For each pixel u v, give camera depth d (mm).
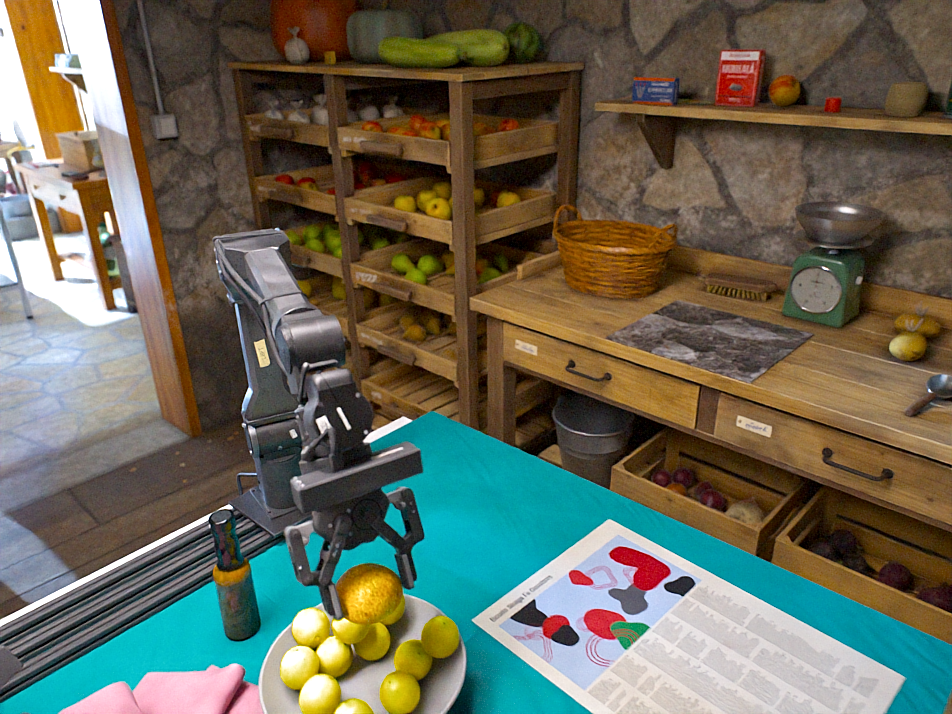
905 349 1569
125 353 3819
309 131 2395
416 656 837
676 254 2190
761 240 2029
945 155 1679
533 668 882
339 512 754
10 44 5549
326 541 769
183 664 899
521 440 2598
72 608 982
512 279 2341
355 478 692
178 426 3080
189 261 2812
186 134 2671
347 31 2356
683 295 1999
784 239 1985
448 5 2534
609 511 1158
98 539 2441
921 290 1796
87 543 2424
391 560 1063
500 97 2452
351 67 2210
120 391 3423
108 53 2420
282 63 2486
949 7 1590
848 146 1806
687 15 1980
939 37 1618
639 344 1697
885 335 1726
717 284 1988
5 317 4323
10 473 2813
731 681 861
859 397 1452
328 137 2338
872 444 1410
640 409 1770
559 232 2122
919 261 1777
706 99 2013
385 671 870
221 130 2765
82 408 3278
